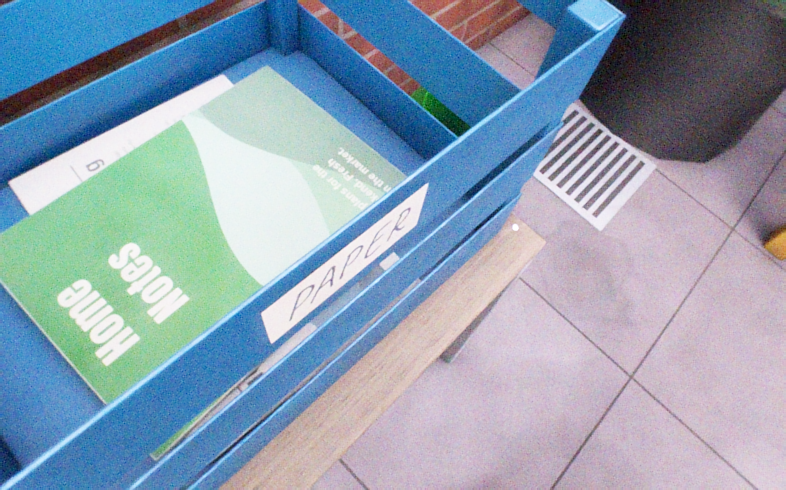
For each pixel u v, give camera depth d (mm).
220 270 383
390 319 367
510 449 724
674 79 900
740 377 826
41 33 347
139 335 352
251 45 501
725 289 903
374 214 193
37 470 136
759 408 804
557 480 712
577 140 1014
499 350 791
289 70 508
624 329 838
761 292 911
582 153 1003
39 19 340
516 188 375
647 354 822
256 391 241
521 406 755
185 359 158
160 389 159
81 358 339
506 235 463
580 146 1008
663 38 867
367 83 475
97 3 362
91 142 428
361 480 678
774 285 922
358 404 376
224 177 421
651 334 840
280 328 203
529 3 300
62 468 147
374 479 681
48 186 404
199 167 422
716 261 929
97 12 366
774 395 819
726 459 758
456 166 228
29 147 400
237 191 416
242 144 439
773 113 1150
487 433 730
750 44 786
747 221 985
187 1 415
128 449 174
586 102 1065
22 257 366
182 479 253
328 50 489
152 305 363
